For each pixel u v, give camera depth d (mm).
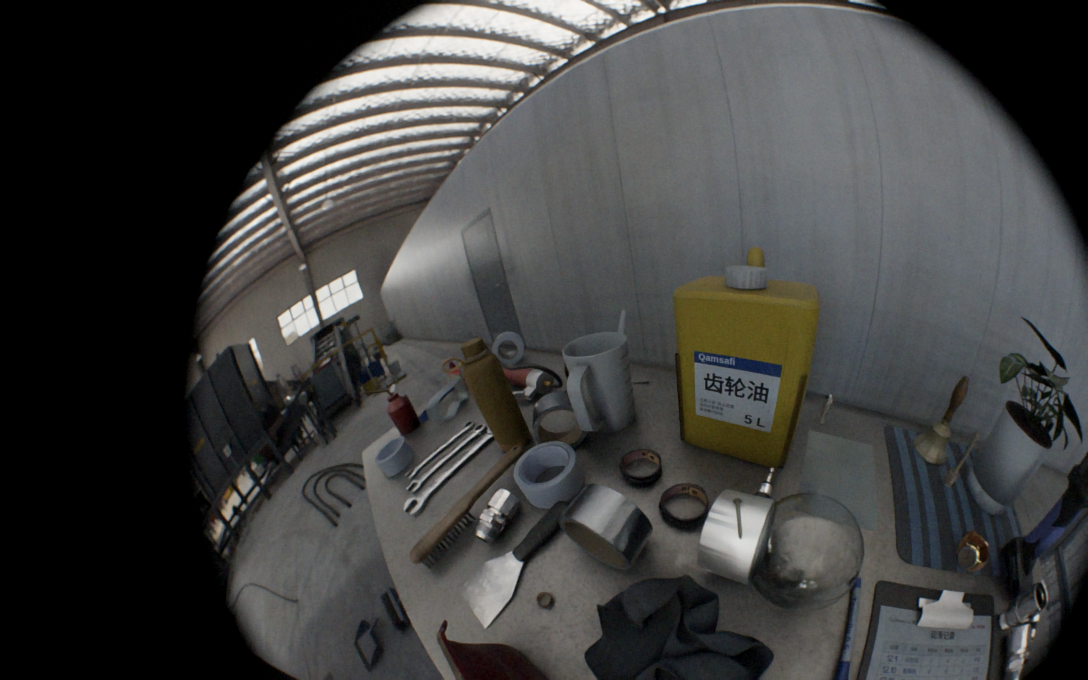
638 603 210
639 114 1225
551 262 2524
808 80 587
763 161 1142
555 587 262
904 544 220
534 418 417
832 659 151
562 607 241
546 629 218
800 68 539
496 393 403
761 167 1176
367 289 9101
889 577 197
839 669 135
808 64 487
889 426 394
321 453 2094
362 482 1579
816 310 235
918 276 1006
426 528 327
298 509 1169
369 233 7790
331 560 860
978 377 970
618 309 2457
